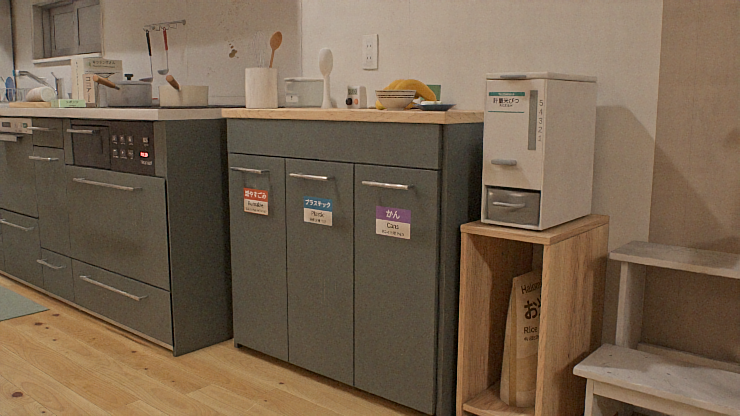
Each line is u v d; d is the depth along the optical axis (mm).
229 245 2378
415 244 1743
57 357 2229
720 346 1686
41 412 1827
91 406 1872
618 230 1831
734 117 1604
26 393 1945
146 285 2318
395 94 1762
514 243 1907
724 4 1587
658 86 1714
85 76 2940
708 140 1650
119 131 2316
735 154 1612
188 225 2233
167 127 2130
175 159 2167
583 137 1735
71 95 3306
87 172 2508
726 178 1633
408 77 2239
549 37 1896
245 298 2244
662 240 1755
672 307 1757
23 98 4275
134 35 3308
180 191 2195
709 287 1689
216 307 2361
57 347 2320
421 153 1696
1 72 4229
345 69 2419
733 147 1614
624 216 1816
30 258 2970
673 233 1734
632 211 1800
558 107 1596
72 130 2459
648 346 1770
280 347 2154
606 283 1872
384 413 1851
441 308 1732
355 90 2258
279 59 2635
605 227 1821
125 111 2227
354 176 1862
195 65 3002
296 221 2032
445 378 1771
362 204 1848
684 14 1650
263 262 2159
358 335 1918
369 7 2312
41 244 2870
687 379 1475
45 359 2209
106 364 2177
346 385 2035
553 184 1619
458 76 2111
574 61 1856
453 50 2111
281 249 2093
